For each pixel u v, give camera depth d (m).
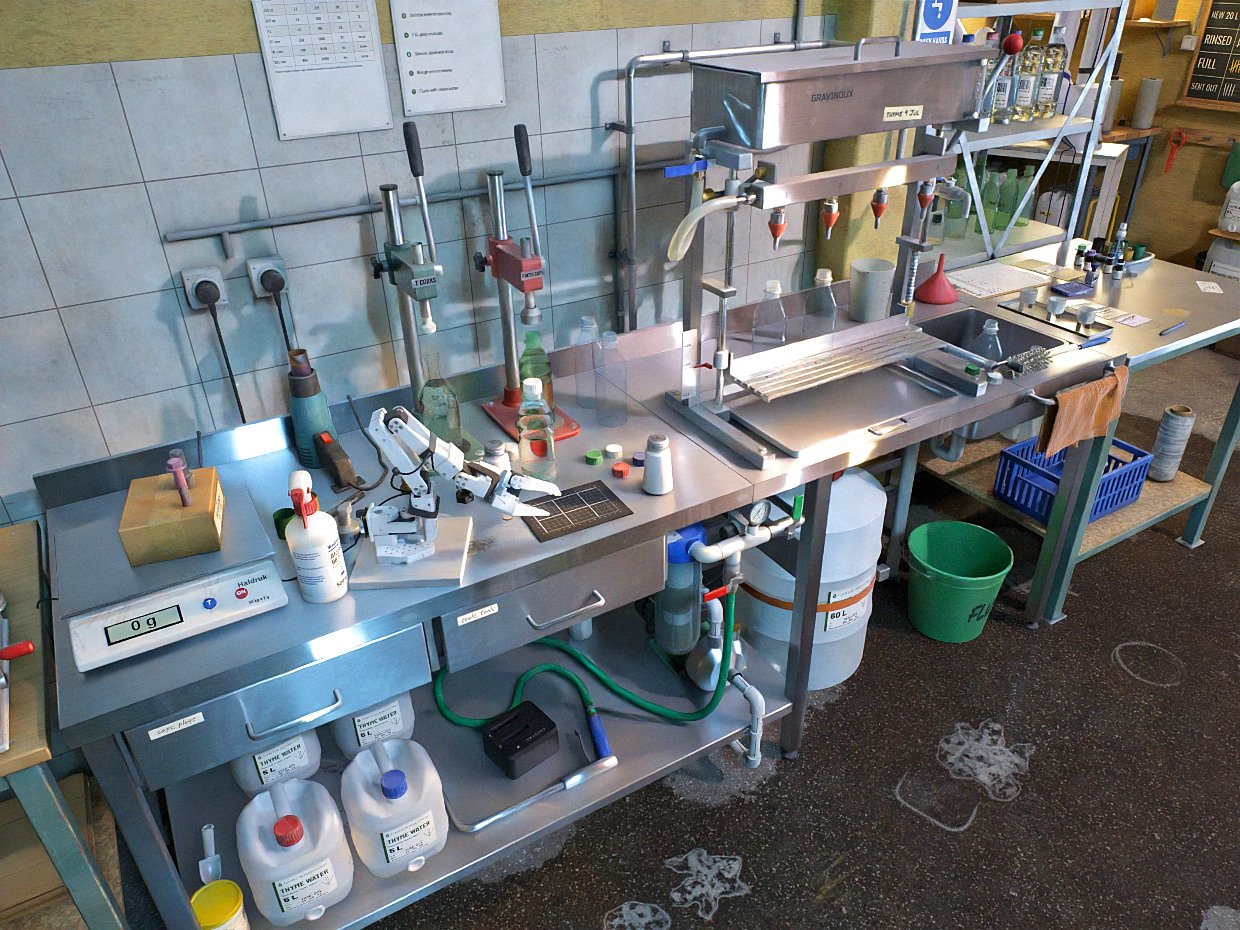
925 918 1.855
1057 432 2.033
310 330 1.888
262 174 1.710
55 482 1.620
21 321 1.609
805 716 2.343
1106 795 2.113
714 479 1.691
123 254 1.647
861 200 2.381
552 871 1.962
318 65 1.674
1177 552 2.939
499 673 2.214
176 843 1.806
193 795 1.908
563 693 2.152
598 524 1.563
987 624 2.645
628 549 1.580
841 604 2.266
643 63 1.935
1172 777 2.156
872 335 2.002
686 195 1.679
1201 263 4.755
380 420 1.341
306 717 1.330
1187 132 4.916
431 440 1.384
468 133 1.880
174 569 1.367
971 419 1.951
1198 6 4.718
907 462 2.603
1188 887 1.906
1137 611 2.686
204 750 1.305
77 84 1.503
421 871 1.743
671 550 1.756
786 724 2.166
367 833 1.634
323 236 1.818
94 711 1.198
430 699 2.141
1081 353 2.175
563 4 1.866
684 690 2.155
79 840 1.282
